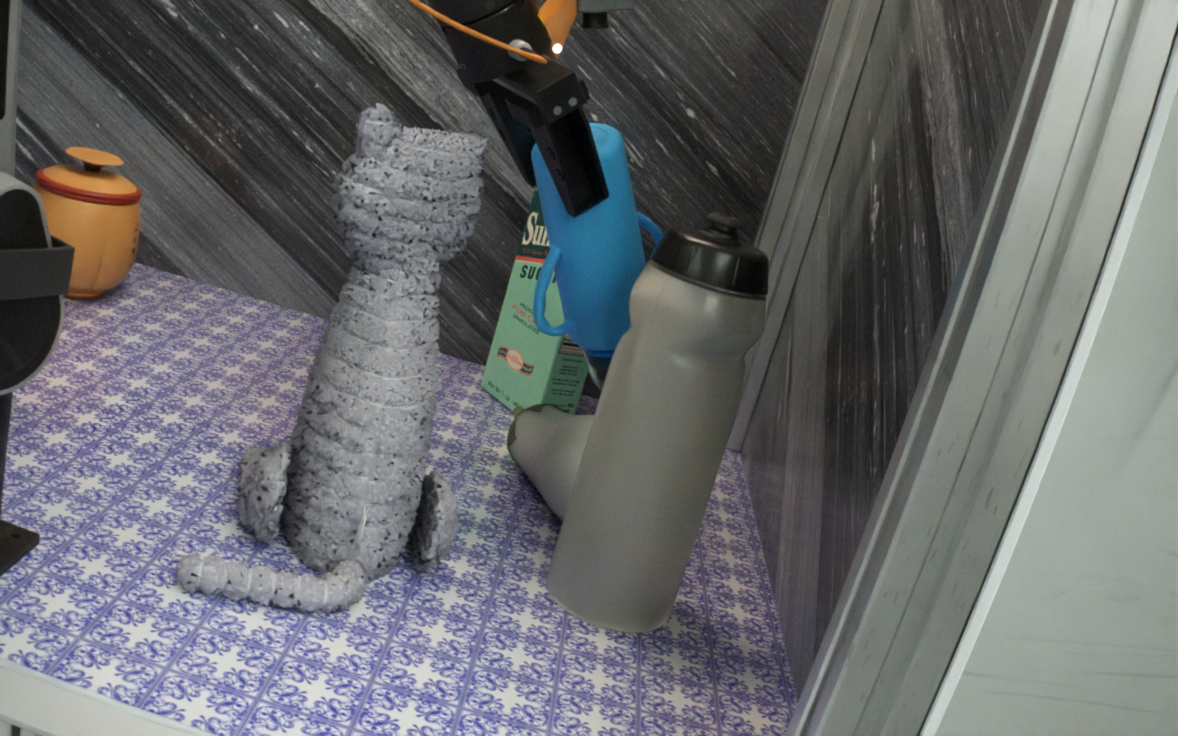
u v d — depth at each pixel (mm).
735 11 999
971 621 434
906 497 426
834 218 920
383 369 611
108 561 553
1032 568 1253
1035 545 1247
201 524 623
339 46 1014
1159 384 1201
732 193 1036
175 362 847
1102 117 397
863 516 615
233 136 1034
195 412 769
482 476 818
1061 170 394
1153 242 1167
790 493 803
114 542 573
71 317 868
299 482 620
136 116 1031
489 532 731
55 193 870
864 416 671
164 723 453
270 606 565
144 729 445
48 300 478
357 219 613
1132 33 386
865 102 920
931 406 428
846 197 895
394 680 537
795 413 862
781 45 1005
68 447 657
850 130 952
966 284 430
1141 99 387
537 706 553
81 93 1027
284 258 1058
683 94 1017
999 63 588
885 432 620
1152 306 1182
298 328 1019
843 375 749
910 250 670
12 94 446
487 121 1026
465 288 1061
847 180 909
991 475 420
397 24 1008
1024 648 1275
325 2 1005
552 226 759
